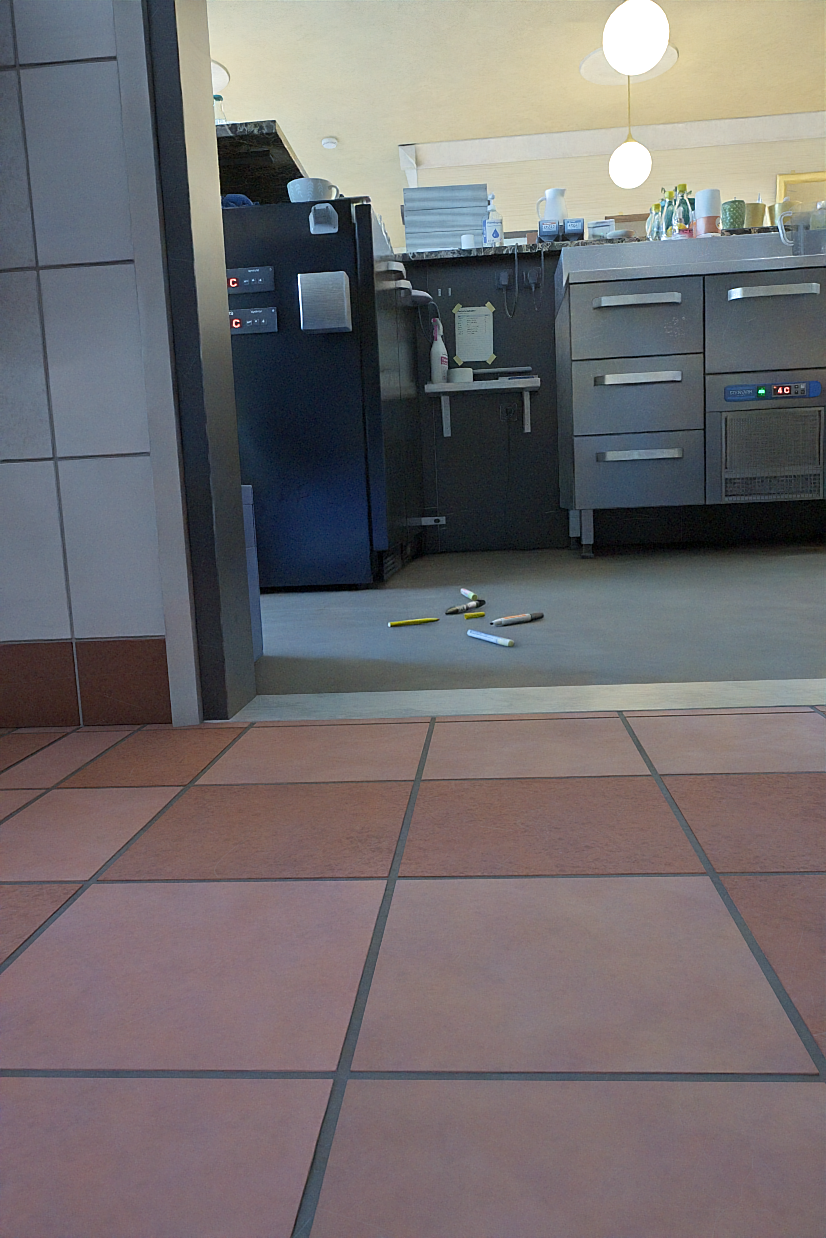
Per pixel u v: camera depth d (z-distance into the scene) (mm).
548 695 1076
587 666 1253
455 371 3512
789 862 582
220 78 5547
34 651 1033
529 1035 411
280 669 1341
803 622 1541
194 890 583
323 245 2302
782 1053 389
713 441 2951
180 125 949
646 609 1792
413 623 1729
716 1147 336
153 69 944
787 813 667
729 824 651
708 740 863
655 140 6694
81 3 937
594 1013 426
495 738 906
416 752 870
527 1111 361
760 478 2954
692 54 5562
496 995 445
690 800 703
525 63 5574
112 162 955
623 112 6379
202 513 1002
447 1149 342
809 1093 363
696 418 2946
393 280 2775
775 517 3656
